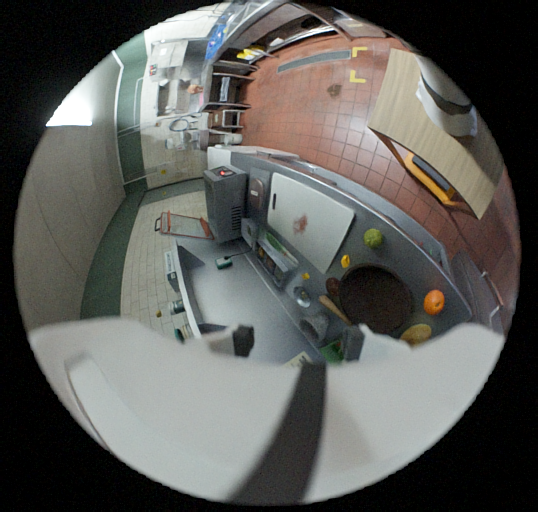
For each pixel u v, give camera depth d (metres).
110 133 0.849
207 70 0.850
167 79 0.824
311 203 0.516
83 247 0.651
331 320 0.619
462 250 0.312
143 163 1.815
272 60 0.838
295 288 0.762
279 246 0.798
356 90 0.547
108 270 0.783
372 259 0.383
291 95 1.079
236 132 2.427
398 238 0.292
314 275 0.646
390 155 0.682
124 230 1.183
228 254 1.119
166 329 0.631
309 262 0.651
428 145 0.131
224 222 1.008
